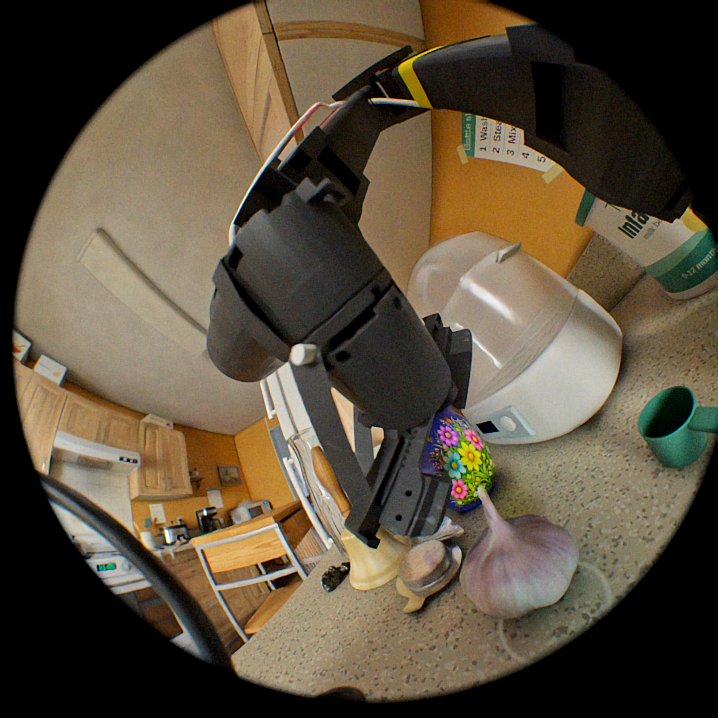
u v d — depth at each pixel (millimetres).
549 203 152
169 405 1176
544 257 218
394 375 63
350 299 52
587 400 73
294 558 354
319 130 58
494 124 121
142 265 487
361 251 54
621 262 85
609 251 97
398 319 61
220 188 564
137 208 289
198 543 251
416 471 66
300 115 125
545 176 126
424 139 229
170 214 460
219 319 56
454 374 138
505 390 140
